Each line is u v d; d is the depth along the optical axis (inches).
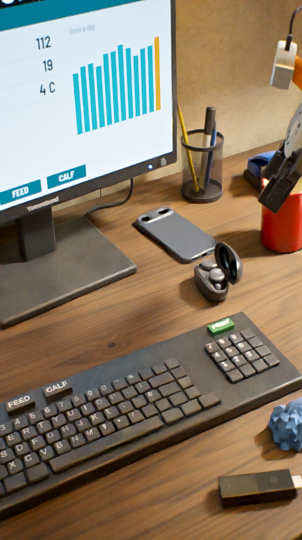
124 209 49.80
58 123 39.66
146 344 37.63
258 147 57.28
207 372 34.66
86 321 39.48
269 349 35.87
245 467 30.61
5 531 28.49
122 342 37.85
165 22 41.13
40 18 36.67
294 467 30.51
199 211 49.11
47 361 36.85
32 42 36.93
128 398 33.16
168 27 41.38
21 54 36.83
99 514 28.95
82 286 41.29
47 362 36.79
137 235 46.83
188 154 48.67
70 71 38.84
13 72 36.96
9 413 32.76
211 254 44.56
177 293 41.29
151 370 34.95
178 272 43.07
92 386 34.19
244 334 36.56
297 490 29.52
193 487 29.86
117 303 40.74
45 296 40.60
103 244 44.97
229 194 50.96
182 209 49.45
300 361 36.03
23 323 39.58
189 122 53.13
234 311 39.66
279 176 35.19
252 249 44.84
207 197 49.77
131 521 28.61
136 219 47.80
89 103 40.31
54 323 39.46
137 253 45.02
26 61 37.14
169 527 28.30
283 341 37.37
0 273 42.75
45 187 40.79
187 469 30.65
